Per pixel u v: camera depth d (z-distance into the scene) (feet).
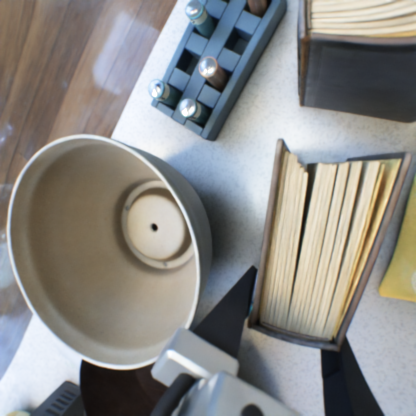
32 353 1.244
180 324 0.612
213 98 0.725
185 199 0.535
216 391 0.217
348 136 0.704
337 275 0.381
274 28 0.709
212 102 0.727
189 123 0.755
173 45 0.831
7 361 5.904
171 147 0.874
